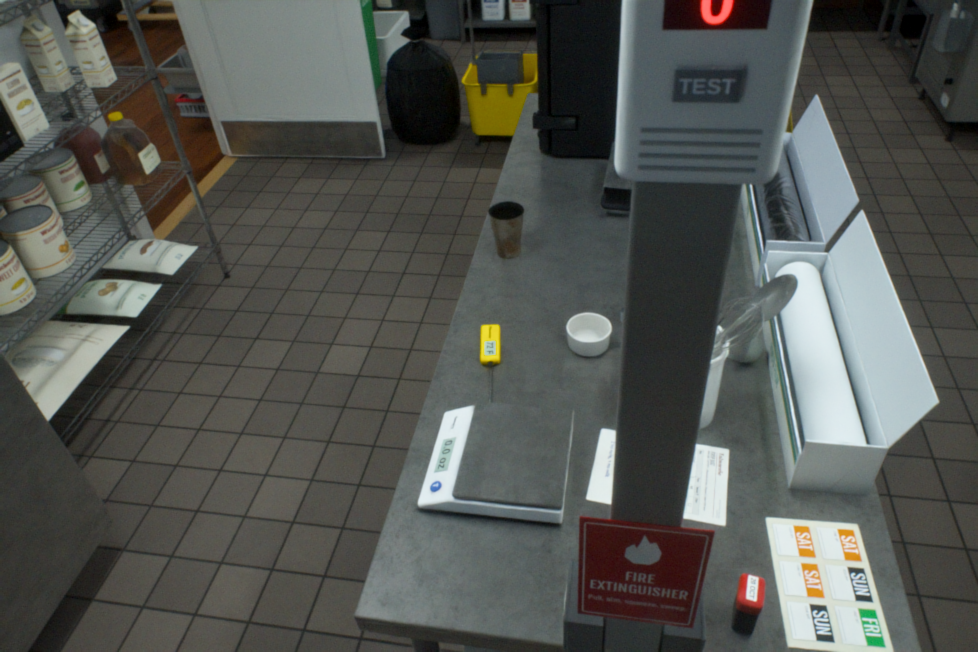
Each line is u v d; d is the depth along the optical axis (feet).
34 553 5.893
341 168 12.935
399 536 3.630
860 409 3.805
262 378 8.869
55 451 6.049
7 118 6.762
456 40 17.643
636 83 1.104
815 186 5.111
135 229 10.724
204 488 7.628
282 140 13.117
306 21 11.686
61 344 8.196
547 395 4.312
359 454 7.853
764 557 3.421
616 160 1.209
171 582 6.802
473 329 4.816
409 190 12.180
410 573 3.470
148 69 8.532
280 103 12.693
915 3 15.456
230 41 12.089
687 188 1.332
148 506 7.493
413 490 3.842
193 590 6.724
